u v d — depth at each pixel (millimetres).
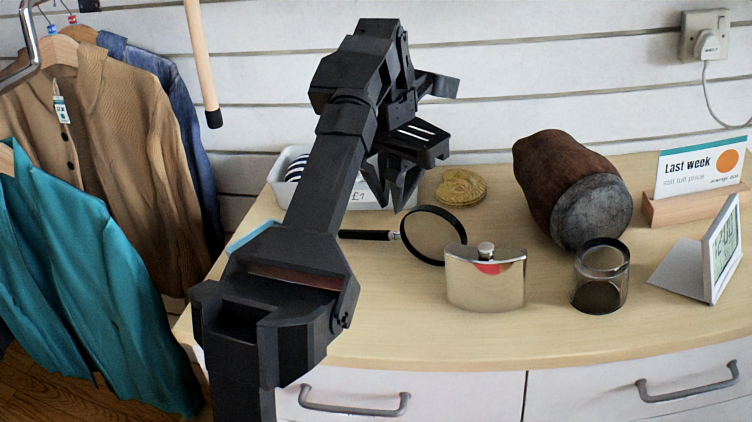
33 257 798
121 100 889
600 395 521
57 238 714
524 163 745
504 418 551
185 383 770
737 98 840
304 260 373
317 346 305
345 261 369
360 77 514
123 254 689
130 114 896
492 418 553
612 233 637
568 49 872
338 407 542
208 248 1004
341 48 551
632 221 705
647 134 883
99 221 691
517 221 759
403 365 530
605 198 621
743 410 505
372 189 635
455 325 572
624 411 524
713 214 665
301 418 607
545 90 894
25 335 805
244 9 946
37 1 838
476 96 916
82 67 877
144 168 910
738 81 833
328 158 456
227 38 965
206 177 963
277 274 386
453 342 545
